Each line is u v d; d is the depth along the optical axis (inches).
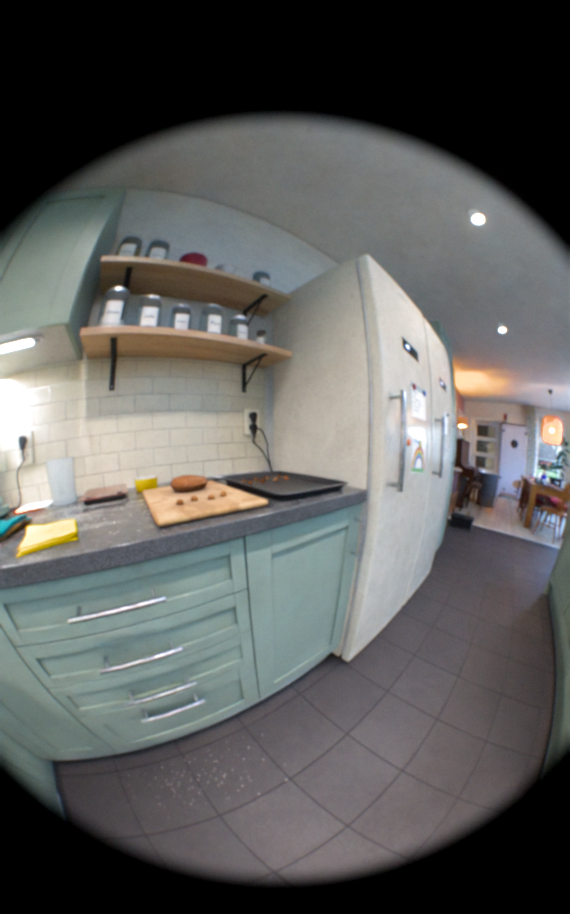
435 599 53.64
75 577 11.30
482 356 86.62
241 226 28.62
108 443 28.59
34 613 9.10
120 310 19.07
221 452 41.12
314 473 38.16
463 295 44.83
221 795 12.43
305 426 38.02
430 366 37.53
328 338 30.26
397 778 12.74
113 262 14.36
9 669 6.13
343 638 37.67
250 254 32.95
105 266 14.40
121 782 9.52
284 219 30.37
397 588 43.25
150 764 14.75
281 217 29.59
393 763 15.58
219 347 30.12
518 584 48.07
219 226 26.06
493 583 53.32
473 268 28.88
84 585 11.77
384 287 23.21
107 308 17.74
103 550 11.97
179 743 20.06
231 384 39.31
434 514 51.81
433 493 47.40
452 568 67.80
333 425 33.28
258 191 19.83
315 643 31.89
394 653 38.67
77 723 9.83
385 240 32.93
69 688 10.15
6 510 16.16
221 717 22.39
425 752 15.47
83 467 26.66
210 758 18.53
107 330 18.03
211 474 40.77
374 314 23.14
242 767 17.67
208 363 35.63
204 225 24.23
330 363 31.20
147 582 15.20
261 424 45.10
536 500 92.28
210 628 19.47
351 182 14.60
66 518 16.93
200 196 18.91
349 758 18.38
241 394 41.01
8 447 17.31
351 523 29.68
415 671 32.65
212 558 18.13
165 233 20.95
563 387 61.80
